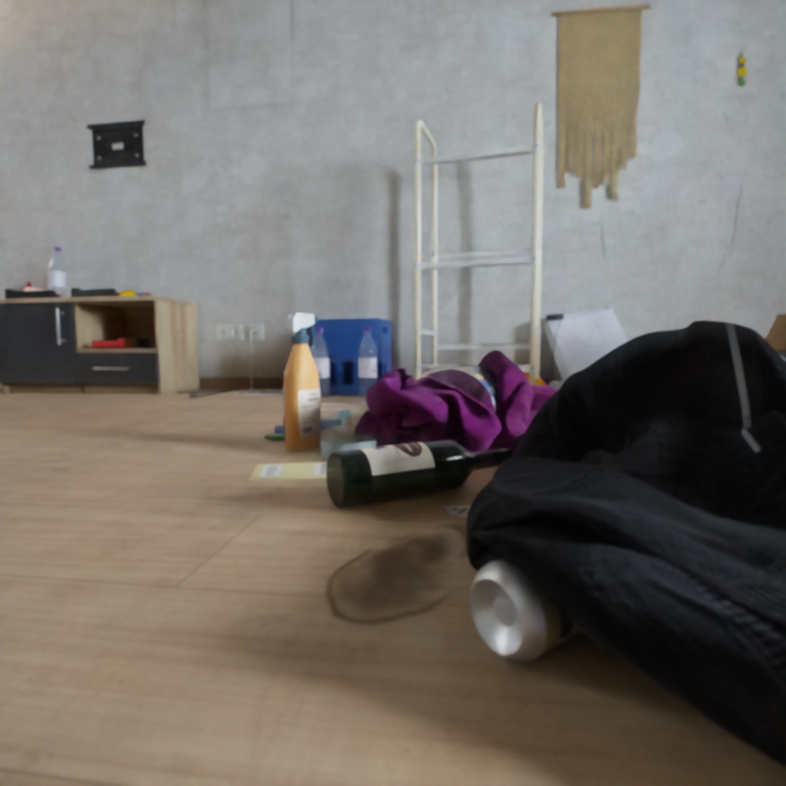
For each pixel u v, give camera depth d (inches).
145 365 90.12
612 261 92.67
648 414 21.25
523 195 93.64
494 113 92.97
